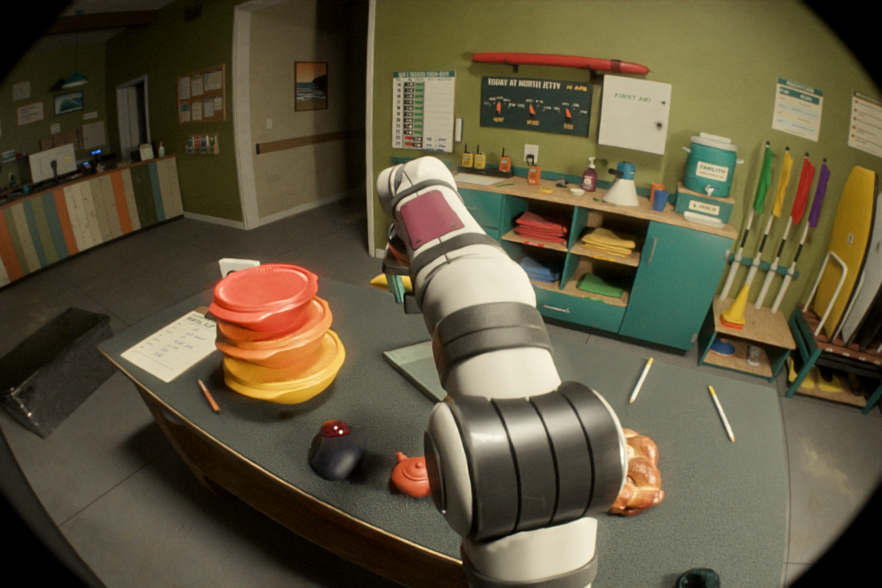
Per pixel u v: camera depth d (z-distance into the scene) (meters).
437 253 0.226
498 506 0.123
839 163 1.552
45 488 1.059
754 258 2.097
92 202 3.389
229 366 0.744
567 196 2.115
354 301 1.213
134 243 3.753
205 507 1.220
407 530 0.545
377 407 0.812
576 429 0.137
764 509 0.503
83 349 1.646
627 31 1.817
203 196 4.210
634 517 0.547
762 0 1.292
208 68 3.288
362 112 4.973
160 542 1.018
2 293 2.603
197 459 1.177
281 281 0.735
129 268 3.163
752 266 2.062
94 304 2.548
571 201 2.058
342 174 5.083
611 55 1.943
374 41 2.519
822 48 1.257
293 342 0.680
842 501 1.031
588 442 0.135
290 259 3.372
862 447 1.290
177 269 3.156
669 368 0.929
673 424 0.749
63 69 3.612
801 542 0.920
